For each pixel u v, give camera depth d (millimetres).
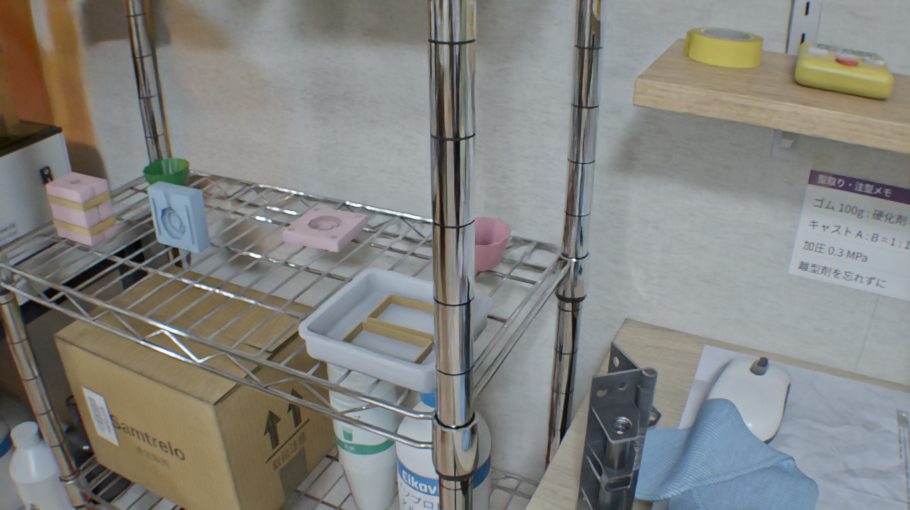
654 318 708
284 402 785
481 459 668
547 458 808
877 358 621
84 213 681
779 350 662
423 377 495
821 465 529
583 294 696
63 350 771
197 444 722
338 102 757
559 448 556
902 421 564
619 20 595
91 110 943
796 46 530
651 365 649
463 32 353
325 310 552
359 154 775
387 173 771
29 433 954
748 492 495
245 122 826
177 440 738
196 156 888
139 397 733
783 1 529
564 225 671
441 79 364
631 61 606
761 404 546
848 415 580
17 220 797
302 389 813
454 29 351
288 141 811
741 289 653
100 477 880
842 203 576
